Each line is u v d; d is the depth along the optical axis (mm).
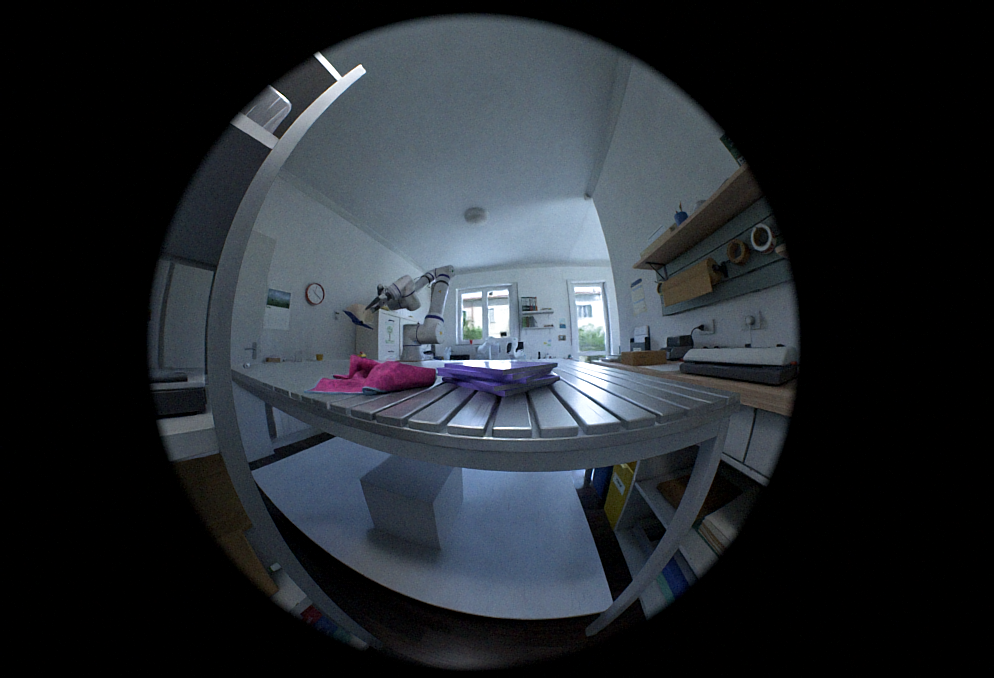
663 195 659
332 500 615
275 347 1314
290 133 116
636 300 1323
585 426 164
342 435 239
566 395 285
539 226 2724
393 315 2664
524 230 2877
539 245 3345
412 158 1398
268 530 97
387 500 507
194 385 86
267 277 1108
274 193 985
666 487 377
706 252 467
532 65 431
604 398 240
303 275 1607
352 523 513
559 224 2603
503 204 2250
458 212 2428
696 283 516
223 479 177
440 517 503
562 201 2056
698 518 181
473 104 837
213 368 98
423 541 473
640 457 150
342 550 357
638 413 160
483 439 182
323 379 334
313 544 424
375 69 380
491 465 189
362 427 217
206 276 515
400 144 1191
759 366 124
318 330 1866
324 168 1189
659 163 552
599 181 1446
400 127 995
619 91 408
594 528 612
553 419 189
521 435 174
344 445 1218
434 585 302
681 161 382
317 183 1351
